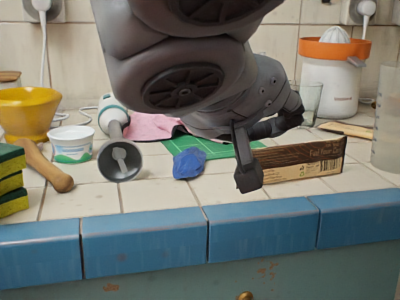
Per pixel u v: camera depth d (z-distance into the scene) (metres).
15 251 0.476
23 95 0.823
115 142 0.629
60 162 0.691
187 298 0.573
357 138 0.855
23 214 0.532
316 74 0.961
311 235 0.570
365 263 0.631
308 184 0.638
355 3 1.070
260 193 0.604
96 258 0.503
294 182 0.643
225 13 0.166
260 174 0.324
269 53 1.103
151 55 0.191
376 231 0.595
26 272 0.487
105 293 0.540
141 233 0.507
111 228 0.505
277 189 0.619
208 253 0.542
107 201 0.571
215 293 0.582
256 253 0.558
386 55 1.188
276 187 0.625
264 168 0.610
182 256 0.531
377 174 0.685
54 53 0.978
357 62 0.894
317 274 0.615
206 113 0.304
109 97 0.895
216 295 0.583
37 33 0.956
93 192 0.595
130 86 0.207
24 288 0.510
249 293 0.592
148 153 0.748
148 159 0.720
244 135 0.332
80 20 0.968
